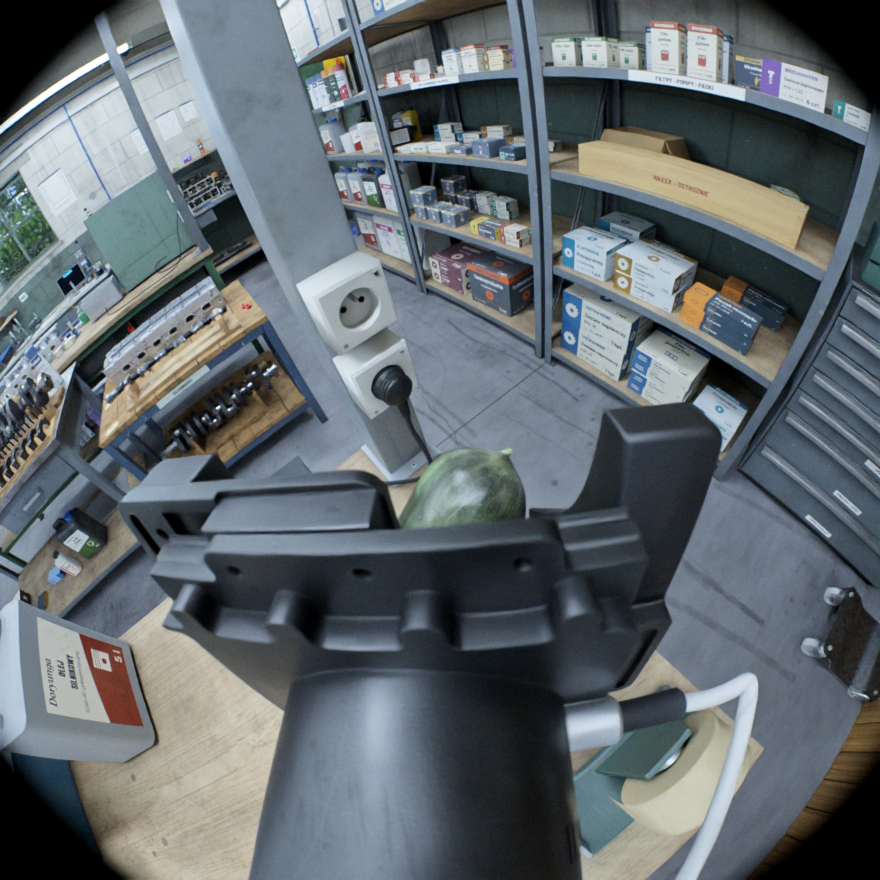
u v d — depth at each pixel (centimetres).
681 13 56.0
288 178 23.6
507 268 180.0
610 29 77.7
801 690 72.0
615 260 115.8
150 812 25.6
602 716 5.5
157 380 121.5
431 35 127.7
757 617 93.4
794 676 76.0
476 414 170.1
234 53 14.5
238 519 5.2
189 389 231.6
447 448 161.7
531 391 172.6
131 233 133.9
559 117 128.9
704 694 5.5
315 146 23.2
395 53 158.2
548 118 133.3
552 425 159.1
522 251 148.2
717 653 91.2
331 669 5.2
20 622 23.8
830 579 89.9
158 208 136.5
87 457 158.0
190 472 6.5
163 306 157.5
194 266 152.0
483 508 14.7
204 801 28.1
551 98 123.6
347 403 45.7
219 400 154.4
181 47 13.5
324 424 183.5
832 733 56.7
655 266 105.2
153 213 136.2
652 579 7.5
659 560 7.1
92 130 174.6
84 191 206.5
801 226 55.8
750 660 85.7
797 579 95.4
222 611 5.3
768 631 89.1
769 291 106.5
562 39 67.0
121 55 142.1
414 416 50.5
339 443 174.2
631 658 8.5
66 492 198.4
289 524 5.0
